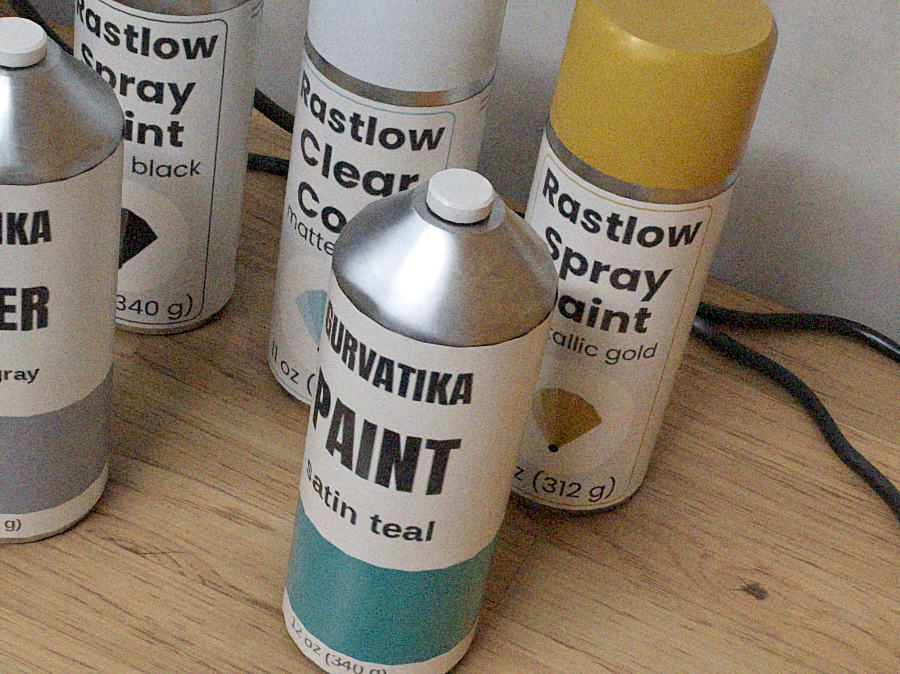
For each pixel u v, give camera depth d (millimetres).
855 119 767
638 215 600
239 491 676
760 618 669
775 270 824
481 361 523
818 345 792
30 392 594
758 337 790
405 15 595
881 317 815
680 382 760
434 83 613
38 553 639
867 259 802
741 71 572
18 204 545
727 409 752
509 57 818
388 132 623
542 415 663
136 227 695
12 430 603
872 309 815
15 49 539
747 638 661
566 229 616
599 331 633
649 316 630
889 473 738
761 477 725
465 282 516
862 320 820
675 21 578
